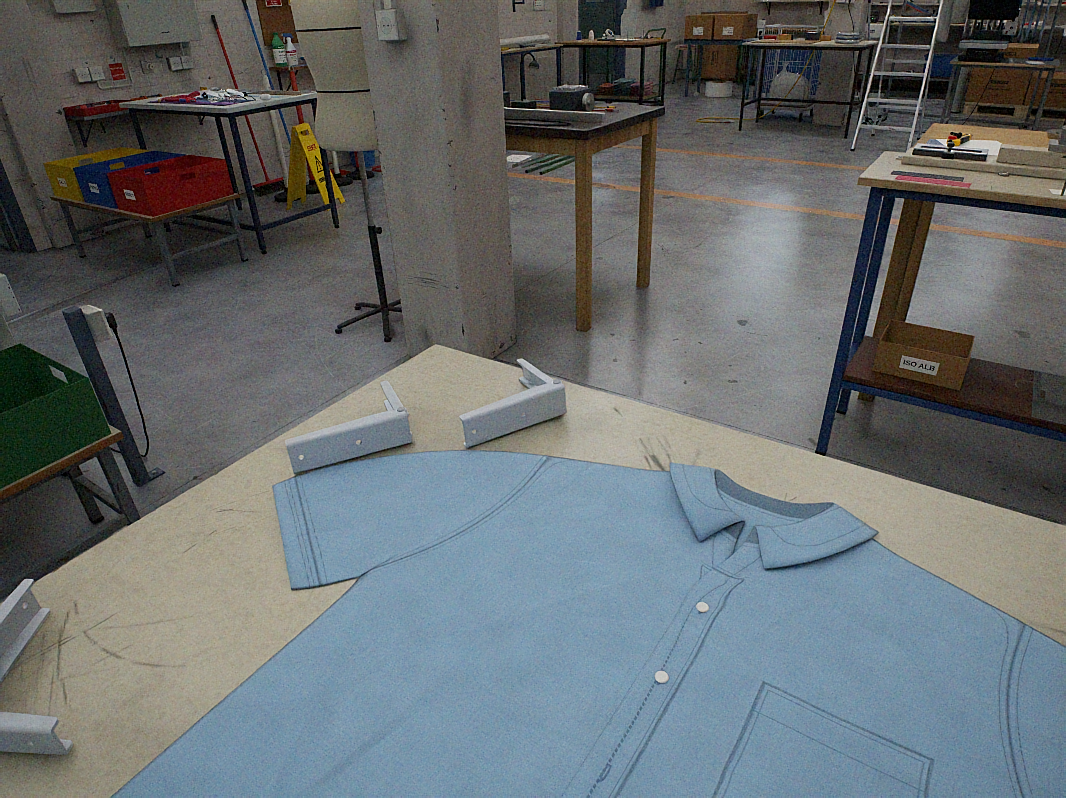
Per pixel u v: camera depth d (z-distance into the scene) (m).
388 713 0.489
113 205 3.714
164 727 0.488
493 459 0.760
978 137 2.234
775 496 0.689
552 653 0.530
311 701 0.500
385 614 0.571
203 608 0.587
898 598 0.562
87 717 0.496
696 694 0.492
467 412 0.852
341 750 0.465
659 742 0.462
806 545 0.607
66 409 1.544
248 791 0.442
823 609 0.555
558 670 0.516
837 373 2.014
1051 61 5.856
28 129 4.158
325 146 2.734
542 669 0.518
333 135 2.678
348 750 0.465
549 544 0.636
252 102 3.849
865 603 0.559
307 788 0.443
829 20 6.919
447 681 0.511
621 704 0.488
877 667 0.505
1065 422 1.744
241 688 0.513
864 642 0.526
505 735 0.472
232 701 0.503
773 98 7.445
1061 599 0.556
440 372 0.946
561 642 0.539
